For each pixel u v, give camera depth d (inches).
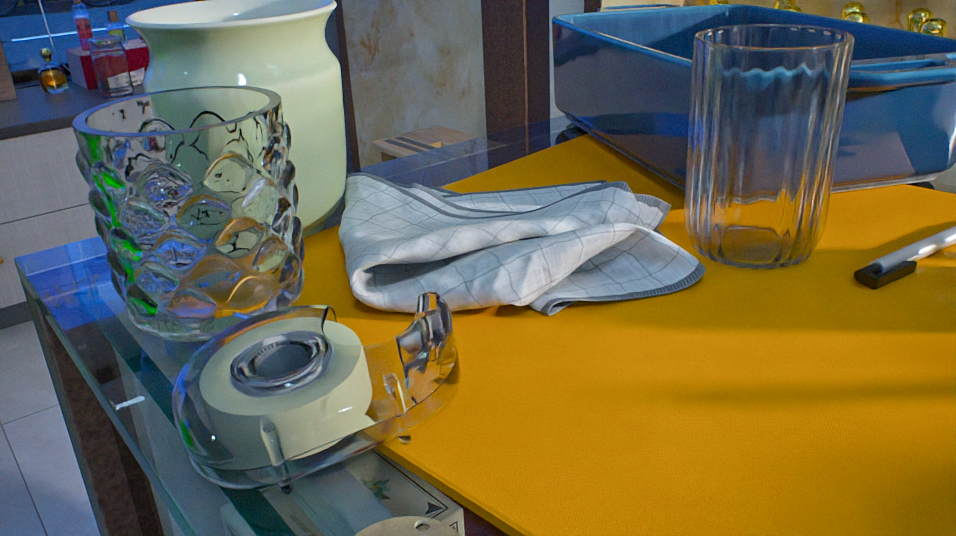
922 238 15.66
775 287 14.09
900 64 16.06
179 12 17.05
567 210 15.19
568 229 14.64
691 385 11.49
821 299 13.62
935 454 9.90
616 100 20.19
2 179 81.99
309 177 16.16
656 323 13.14
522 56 71.25
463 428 10.82
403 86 88.25
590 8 63.26
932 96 17.02
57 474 65.29
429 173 22.69
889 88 15.26
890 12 57.68
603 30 25.04
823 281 14.21
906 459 9.84
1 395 76.37
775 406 10.95
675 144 17.70
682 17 25.60
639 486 9.63
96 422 17.97
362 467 18.49
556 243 13.53
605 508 9.32
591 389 11.52
